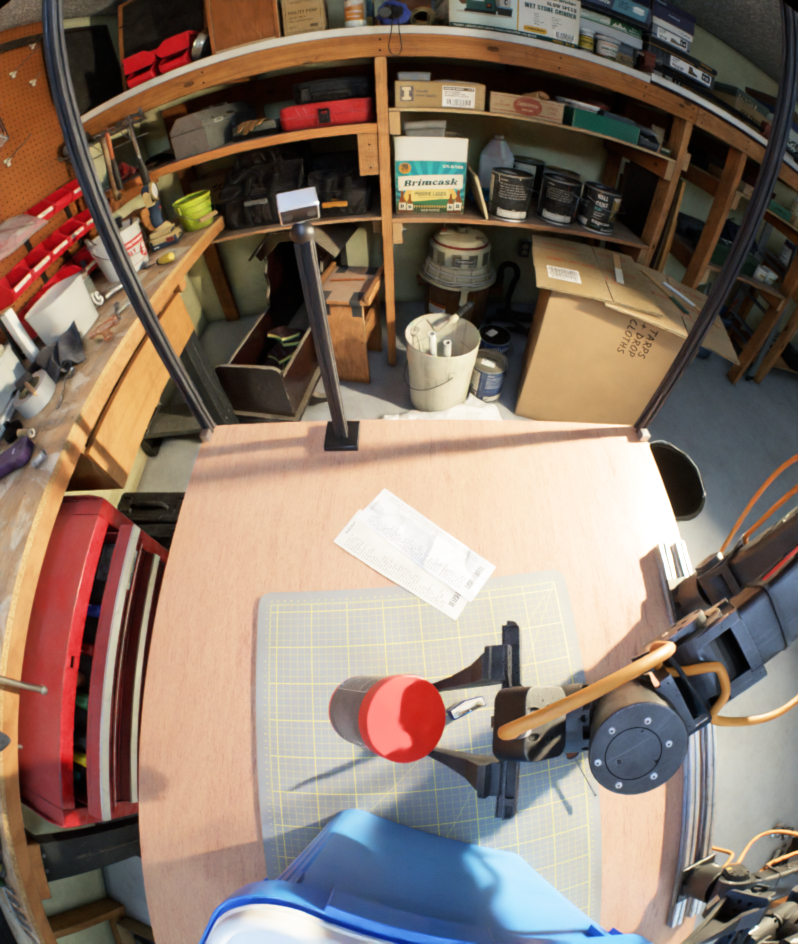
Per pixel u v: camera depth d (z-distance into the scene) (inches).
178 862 11.55
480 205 47.37
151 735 15.65
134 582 27.69
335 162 44.96
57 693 16.36
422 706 11.11
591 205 44.53
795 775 25.55
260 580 20.78
